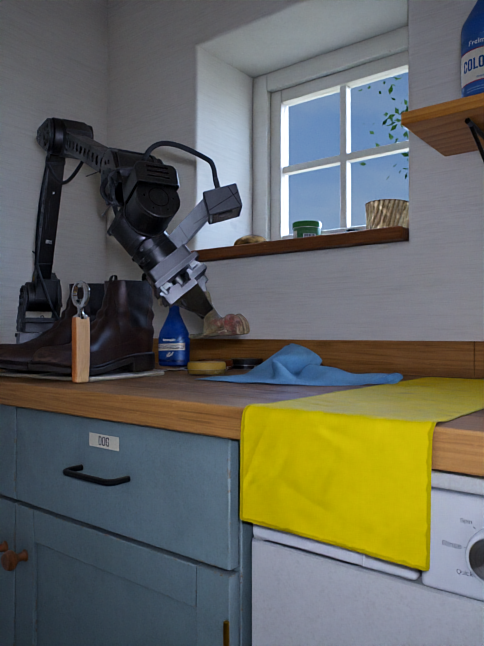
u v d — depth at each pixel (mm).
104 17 1799
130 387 887
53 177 1147
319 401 704
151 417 746
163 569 773
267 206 1738
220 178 1649
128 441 821
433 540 573
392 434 536
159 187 704
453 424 530
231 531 706
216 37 1534
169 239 753
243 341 1428
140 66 1710
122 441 829
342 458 565
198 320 1550
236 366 1322
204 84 1598
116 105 1777
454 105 910
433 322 1152
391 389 856
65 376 1020
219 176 1646
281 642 689
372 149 1551
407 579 601
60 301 1319
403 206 1318
